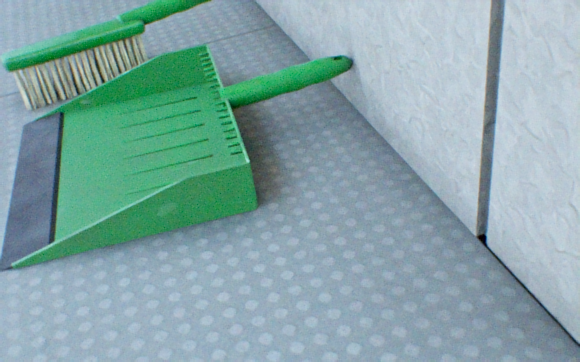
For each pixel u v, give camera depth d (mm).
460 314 441
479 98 435
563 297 410
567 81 346
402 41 521
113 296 495
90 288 505
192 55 726
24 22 982
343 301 463
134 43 781
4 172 654
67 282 514
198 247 528
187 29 886
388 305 455
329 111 671
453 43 446
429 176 548
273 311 464
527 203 417
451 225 512
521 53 377
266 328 452
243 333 451
